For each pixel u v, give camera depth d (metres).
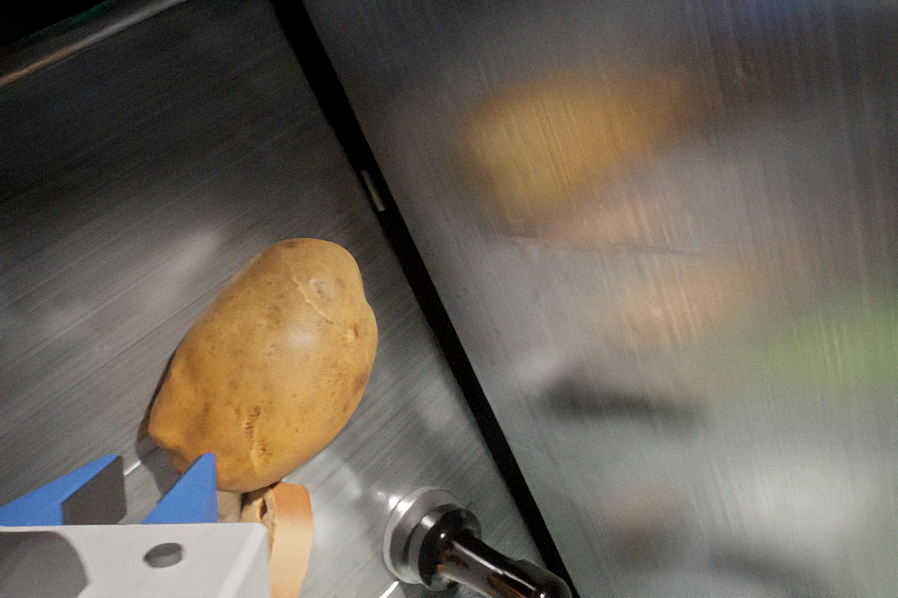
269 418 0.298
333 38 0.339
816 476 0.295
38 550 0.103
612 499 0.421
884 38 0.183
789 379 0.273
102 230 0.314
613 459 0.394
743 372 0.287
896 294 0.223
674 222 0.266
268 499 0.360
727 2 0.205
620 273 0.302
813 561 0.329
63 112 0.298
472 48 0.282
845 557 0.312
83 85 0.301
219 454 0.299
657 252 0.280
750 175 0.233
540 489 0.479
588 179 0.282
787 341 0.263
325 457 0.403
